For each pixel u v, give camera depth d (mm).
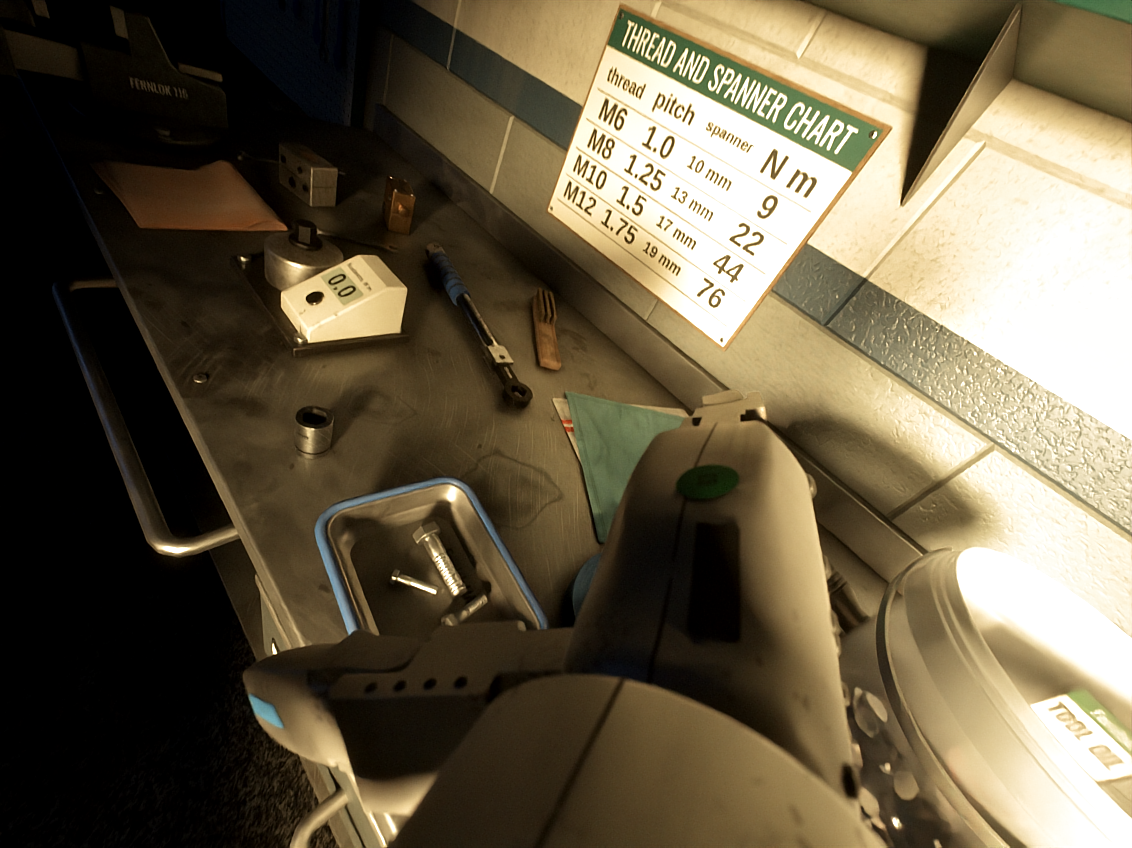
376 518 346
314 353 470
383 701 84
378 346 522
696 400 689
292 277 497
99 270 888
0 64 537
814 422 605
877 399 550
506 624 100
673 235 664
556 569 398
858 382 559
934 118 460
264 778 872
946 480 526
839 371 570
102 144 602
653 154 654
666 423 639
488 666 87
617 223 721
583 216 761
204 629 1002
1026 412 466
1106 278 410
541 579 385
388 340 525
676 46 597
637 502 87
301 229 491
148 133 631
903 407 535
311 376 450
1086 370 431
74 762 797
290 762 902
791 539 72
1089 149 398
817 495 604
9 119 1276
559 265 804
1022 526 490
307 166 665
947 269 479
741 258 608
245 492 341
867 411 561
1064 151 408
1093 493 448
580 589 366
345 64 1095
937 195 473
